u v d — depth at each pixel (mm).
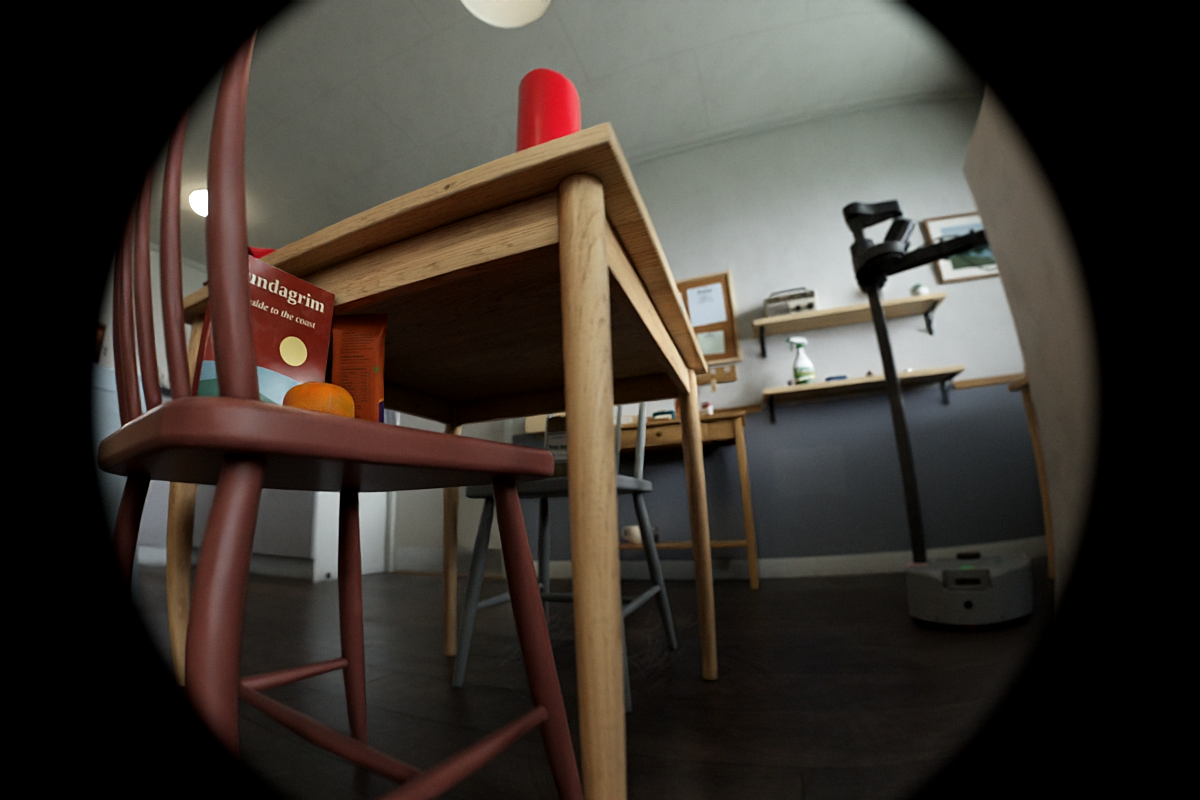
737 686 879
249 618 1484
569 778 439
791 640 1152
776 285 2455
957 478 1958
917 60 2087
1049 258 413
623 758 326
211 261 250
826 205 2442
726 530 2289
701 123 2656
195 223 3122
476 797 529
